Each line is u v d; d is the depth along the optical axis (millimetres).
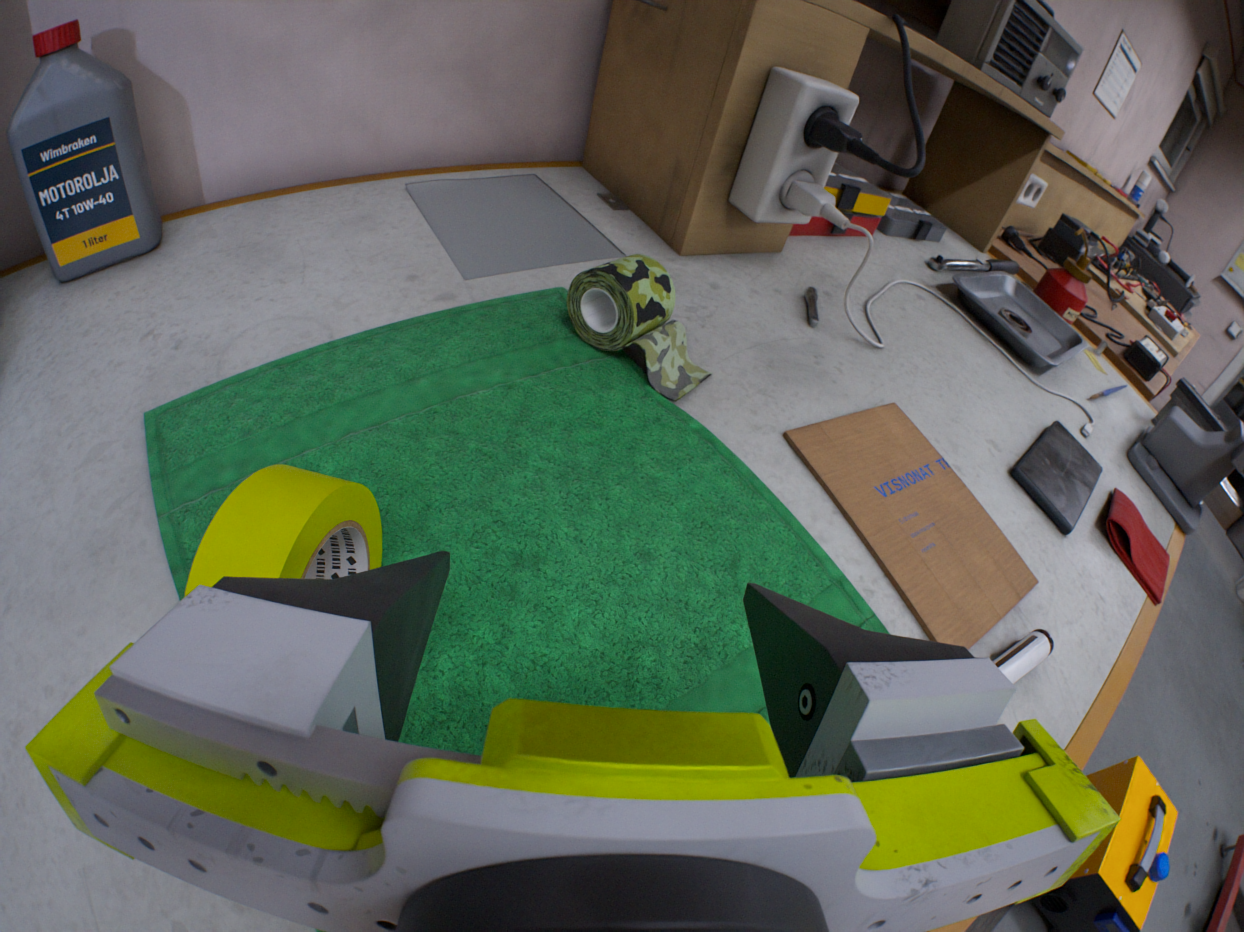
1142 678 1322
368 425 283
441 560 138
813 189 397
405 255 405
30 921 81
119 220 314
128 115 267
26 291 300
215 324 316
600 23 479
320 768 56
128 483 226
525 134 554
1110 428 496
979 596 286
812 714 101
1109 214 1282
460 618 225
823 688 99
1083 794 66
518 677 214
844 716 89
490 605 232
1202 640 1498
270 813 55
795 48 348
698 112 400
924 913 58
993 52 456
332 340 326
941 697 83
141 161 307
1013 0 394
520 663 218
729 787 52
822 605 265
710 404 353
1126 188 1433
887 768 78
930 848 62
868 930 57
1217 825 915
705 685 227
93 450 231
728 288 461
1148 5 668
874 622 263
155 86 309
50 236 275
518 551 253
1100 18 681
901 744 84
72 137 239
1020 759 79
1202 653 1448
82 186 271
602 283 329
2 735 125
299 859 50
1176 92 1048
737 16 325
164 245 369
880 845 63
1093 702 251
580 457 298
